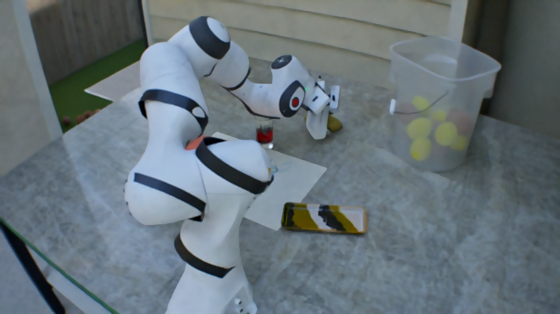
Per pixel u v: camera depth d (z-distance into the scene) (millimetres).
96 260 992
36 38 3194
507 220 1061
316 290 919
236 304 839
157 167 652
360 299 894
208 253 741
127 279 947
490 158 1289
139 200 635
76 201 1171
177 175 650
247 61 1035
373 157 1308
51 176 1270
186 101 711
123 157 1342
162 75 731
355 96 1628
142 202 636
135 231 1074
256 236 1056
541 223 1042
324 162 1293
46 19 3212
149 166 655
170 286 933
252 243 1037
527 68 1779
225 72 999
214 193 668
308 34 1921
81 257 999
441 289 900
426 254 987
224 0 2080
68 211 1136
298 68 1190
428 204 1129
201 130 759
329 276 949
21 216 1118
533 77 1770
